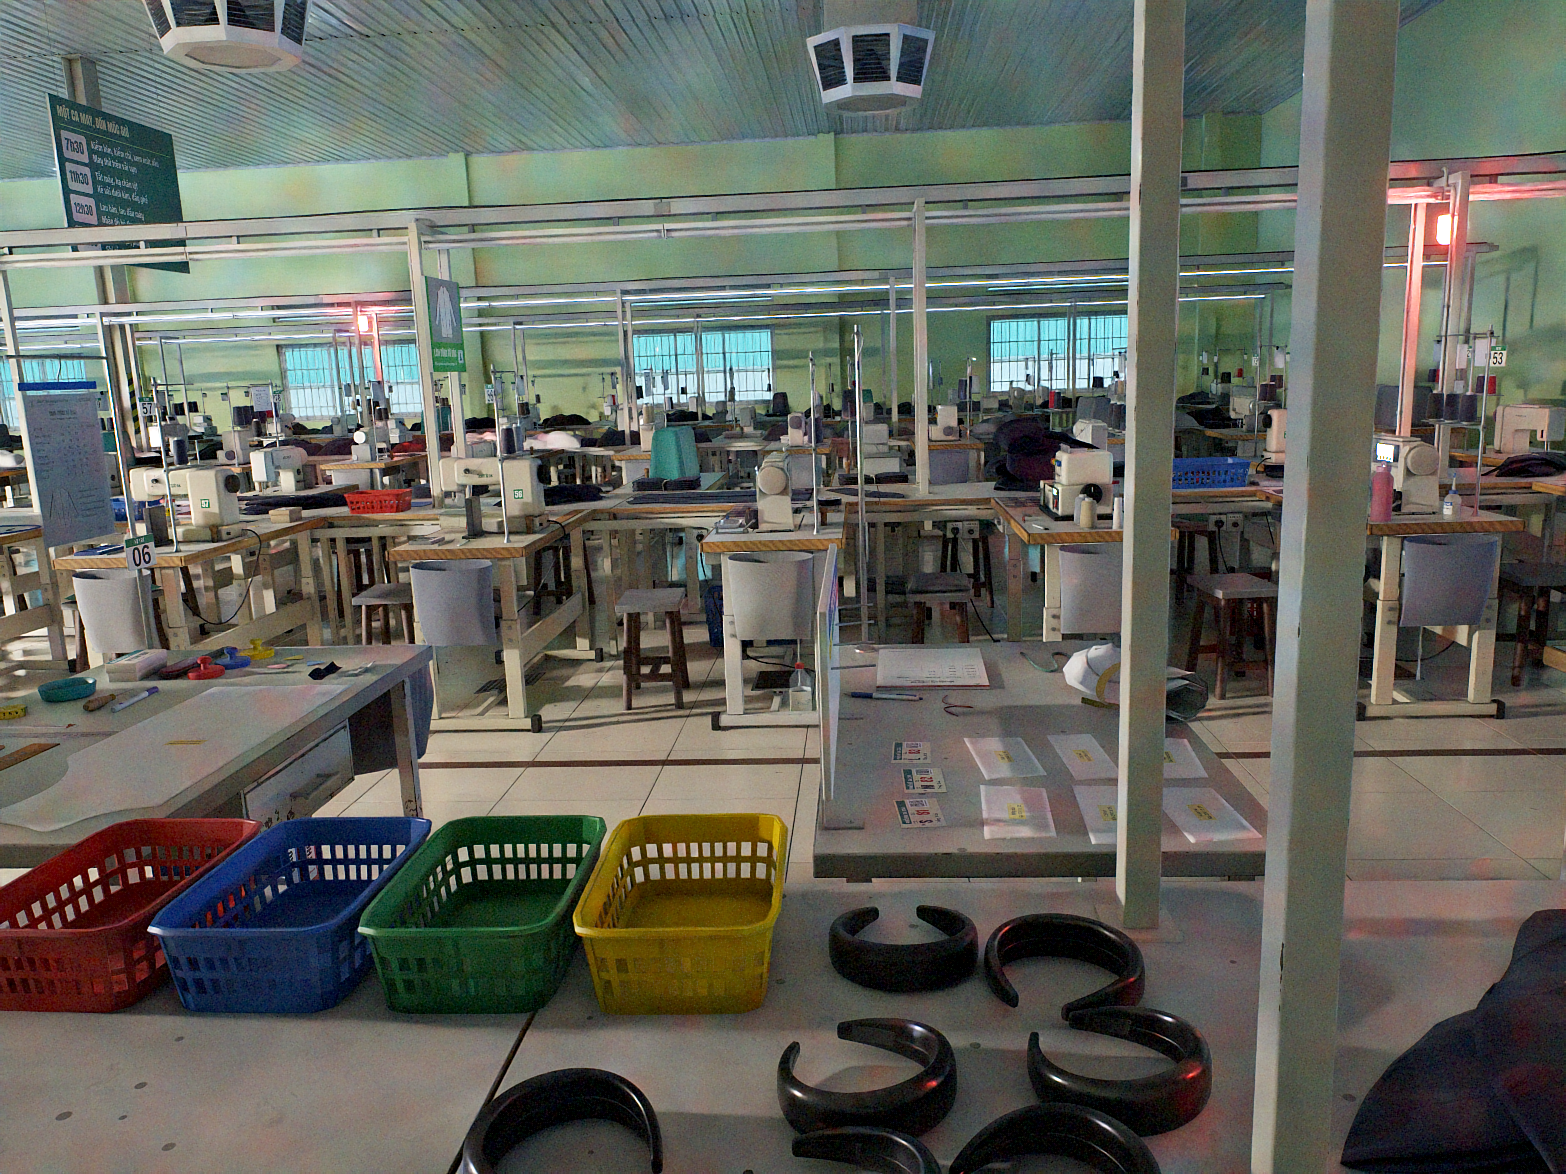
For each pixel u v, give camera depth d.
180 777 1.743
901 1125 0.927
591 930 1.114
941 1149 0.931
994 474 5.647
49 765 1.831
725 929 1.104
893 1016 1.124
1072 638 5.750
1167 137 1.106
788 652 5.458
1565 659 2.330
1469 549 4.051
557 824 1.404
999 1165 0.910
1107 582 4.159
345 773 2.229
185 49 6.889
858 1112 0.921
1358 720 4.298
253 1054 1.101
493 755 4.294
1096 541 4.216
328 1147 0.962
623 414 11.391
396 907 1.231
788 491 4.479
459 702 5.022
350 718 2.623
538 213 5.623
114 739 1.949
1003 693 2.098
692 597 6.365
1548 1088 0.907
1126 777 1.235
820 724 1.482
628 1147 0.948
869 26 8.108
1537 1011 1.011
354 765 2.690
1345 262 0.687
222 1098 1.034
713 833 1.391
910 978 1.155
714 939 1.113
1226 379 11.124
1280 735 0.768
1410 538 4.121
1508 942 1.219
